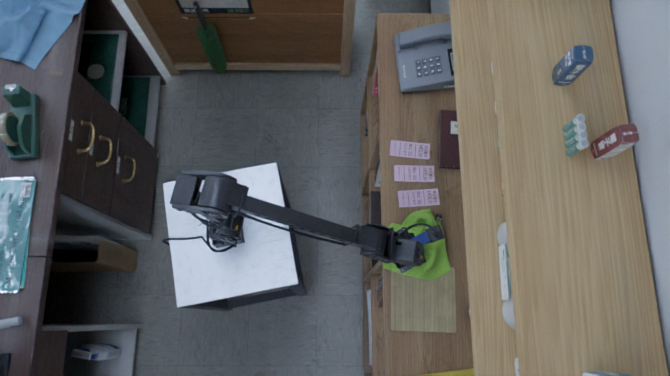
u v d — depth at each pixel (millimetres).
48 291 2239
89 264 1964
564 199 822
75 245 2148
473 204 1076
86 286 2246
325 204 2346
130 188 1997
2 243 1381
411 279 1404
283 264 1535
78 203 1619
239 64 2408
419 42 1526
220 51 2205
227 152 2407
